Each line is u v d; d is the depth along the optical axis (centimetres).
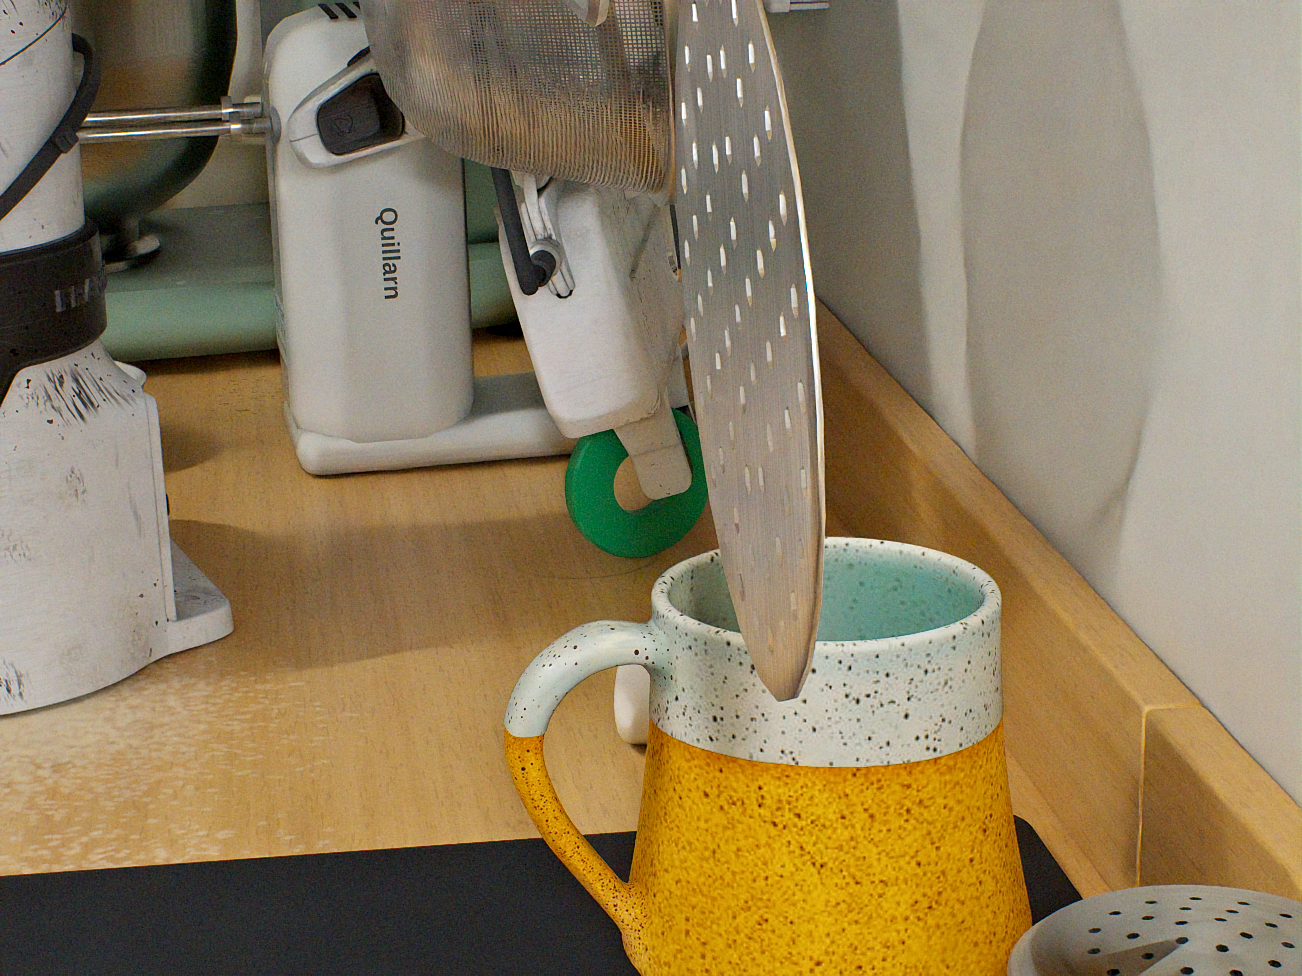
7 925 71.9
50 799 81.1
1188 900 50.3
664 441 98.6
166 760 83.9
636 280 93.6
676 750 63.8
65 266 87.2
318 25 108.9
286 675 90.8
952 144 93.5
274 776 82.6
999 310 88.8
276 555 103.1
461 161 111.4
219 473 113.7
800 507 36.6
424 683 89.9
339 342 110.7
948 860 63.1
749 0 36.4
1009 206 86.9
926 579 67.6
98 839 78.3
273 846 77.7
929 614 67.8
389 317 110.7
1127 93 74.7
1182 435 71.8
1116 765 72.8
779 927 62.6
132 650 90.7
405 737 85.4
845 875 62.3
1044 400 84.2
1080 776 76.1
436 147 109.7
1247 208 66.2
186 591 96.4
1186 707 70.2
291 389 112.9
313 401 111.6
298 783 82.0
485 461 114.8
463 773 82.6
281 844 77.8
